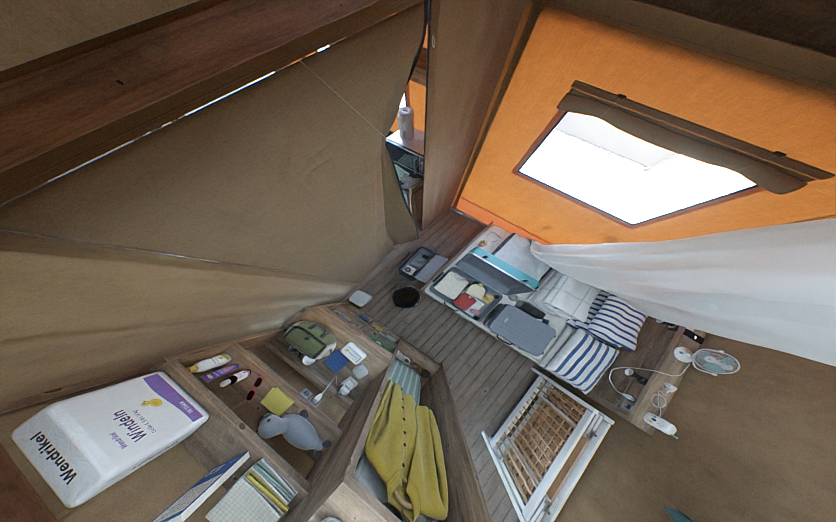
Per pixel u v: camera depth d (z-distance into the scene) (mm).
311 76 481
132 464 494
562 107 1007
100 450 480
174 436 578
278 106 479
